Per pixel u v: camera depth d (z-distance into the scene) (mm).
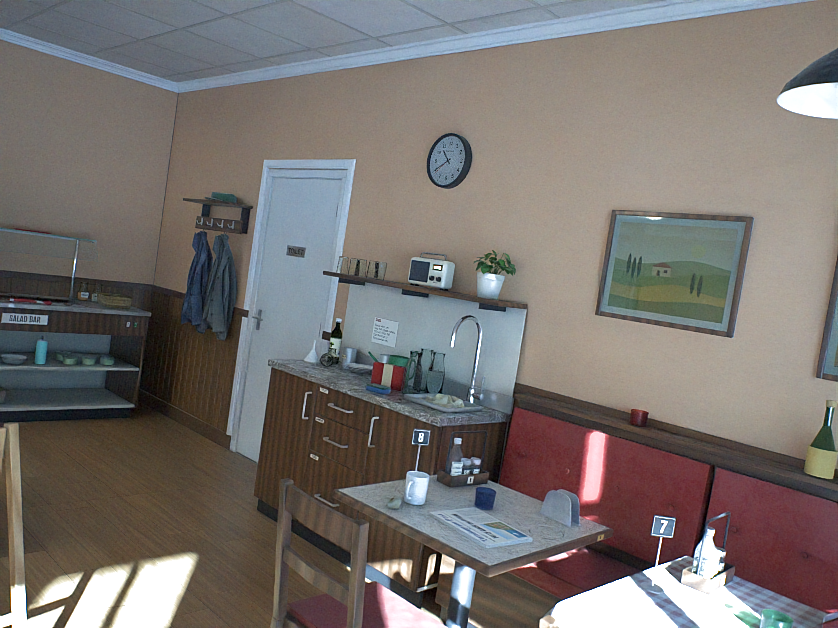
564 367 3388
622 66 3280
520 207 3632
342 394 3690
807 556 2467
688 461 2808
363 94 4560
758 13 2869
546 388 3451
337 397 3717
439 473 2757
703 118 2998
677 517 2805
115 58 5702
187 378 5888
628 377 3156
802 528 2501
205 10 4165
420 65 4212
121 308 5707
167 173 6381
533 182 3586
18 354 5611
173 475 4613
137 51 5372
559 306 3430
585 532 2429
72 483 4206
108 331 5572
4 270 5564
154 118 6230
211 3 4026
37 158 5632
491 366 3652
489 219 3768
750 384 2795
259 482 4157
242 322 5336
